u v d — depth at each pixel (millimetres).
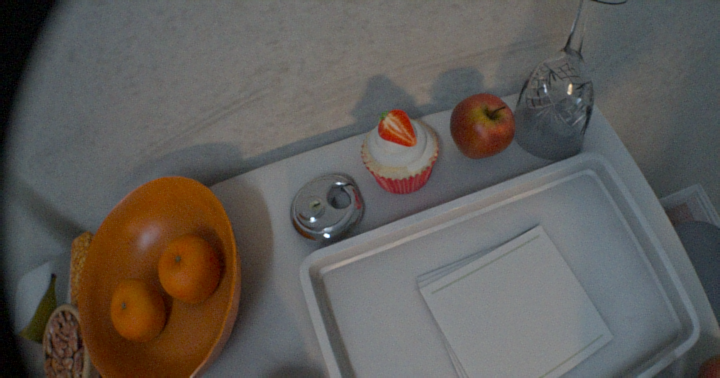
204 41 265
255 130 379
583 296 307
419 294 320
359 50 339
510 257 326
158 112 303
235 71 307
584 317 299
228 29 266
